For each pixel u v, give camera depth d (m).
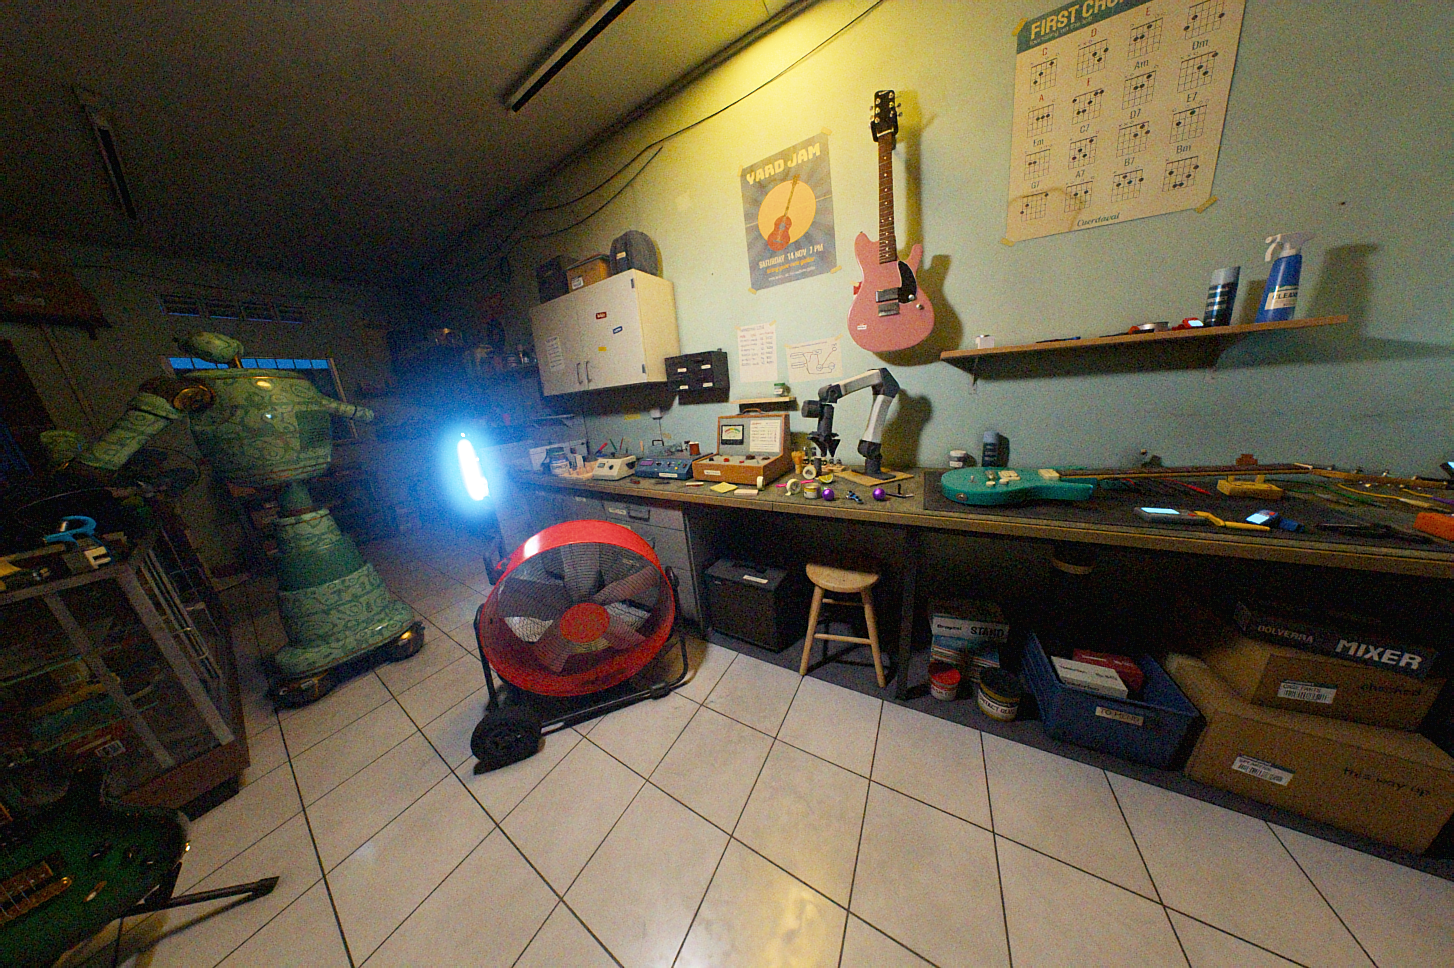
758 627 1.483
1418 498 0.746
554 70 1.357
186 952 0.660
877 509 1.032
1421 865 0.630
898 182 1.244
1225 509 0.789
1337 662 0.695
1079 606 1.077
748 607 1.483
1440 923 0.562
